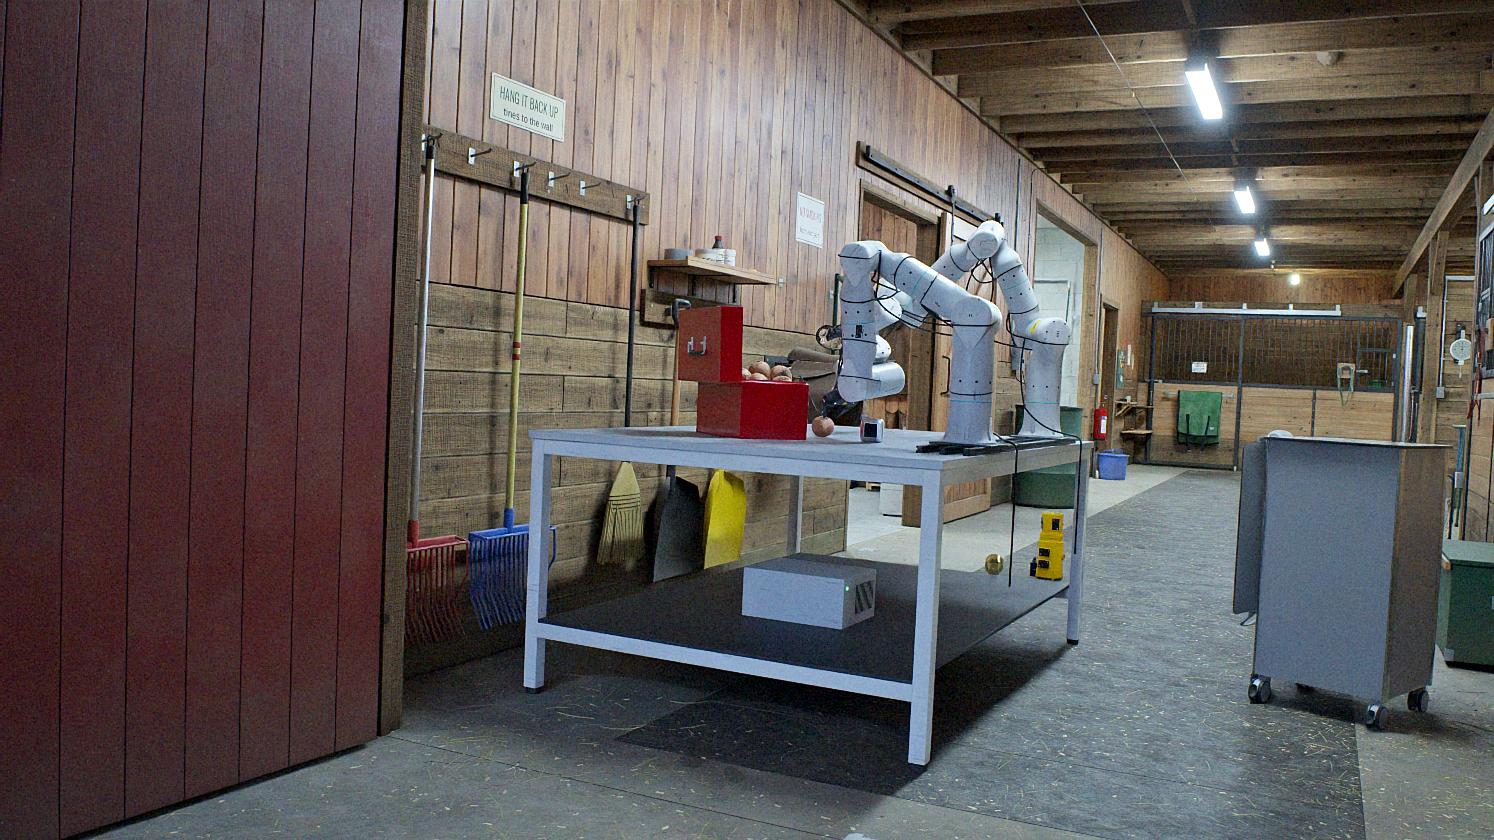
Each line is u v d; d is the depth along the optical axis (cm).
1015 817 272.3
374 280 292.9
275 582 270.9
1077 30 686.1
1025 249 1070.0
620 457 343.4
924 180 791.2
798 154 610.7
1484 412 764.3
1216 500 1174.8
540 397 422.2
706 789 282.6
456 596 374.7
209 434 253.2
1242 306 1686.7
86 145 224.6
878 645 342.1
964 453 322.3
